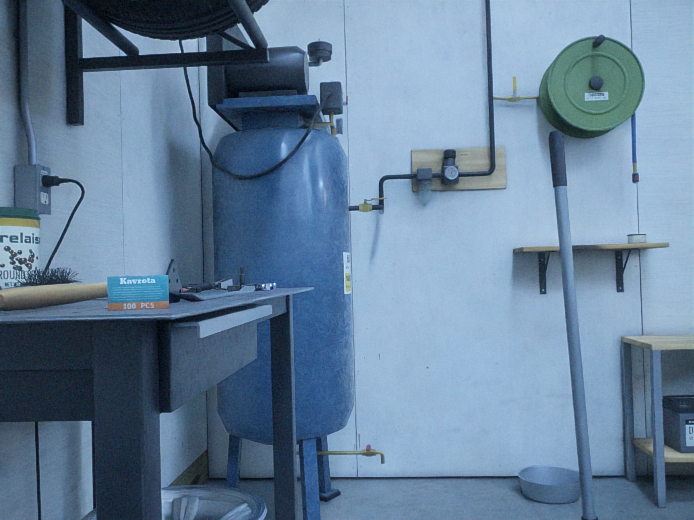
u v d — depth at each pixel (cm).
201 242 290.2
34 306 74.8
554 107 262.7
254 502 146.6
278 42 291.5
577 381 170.0
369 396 285.9
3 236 111.9
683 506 243.4
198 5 142.9
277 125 230.1
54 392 69.7
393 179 286.8
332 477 290.1
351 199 288.0
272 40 291.8
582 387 170.1
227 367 93.0
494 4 285.1
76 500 170.2
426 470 283.6
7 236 112.4
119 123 204.8
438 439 283.4
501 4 284.9
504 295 282.6
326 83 231.6
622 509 242.1
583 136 276.1
